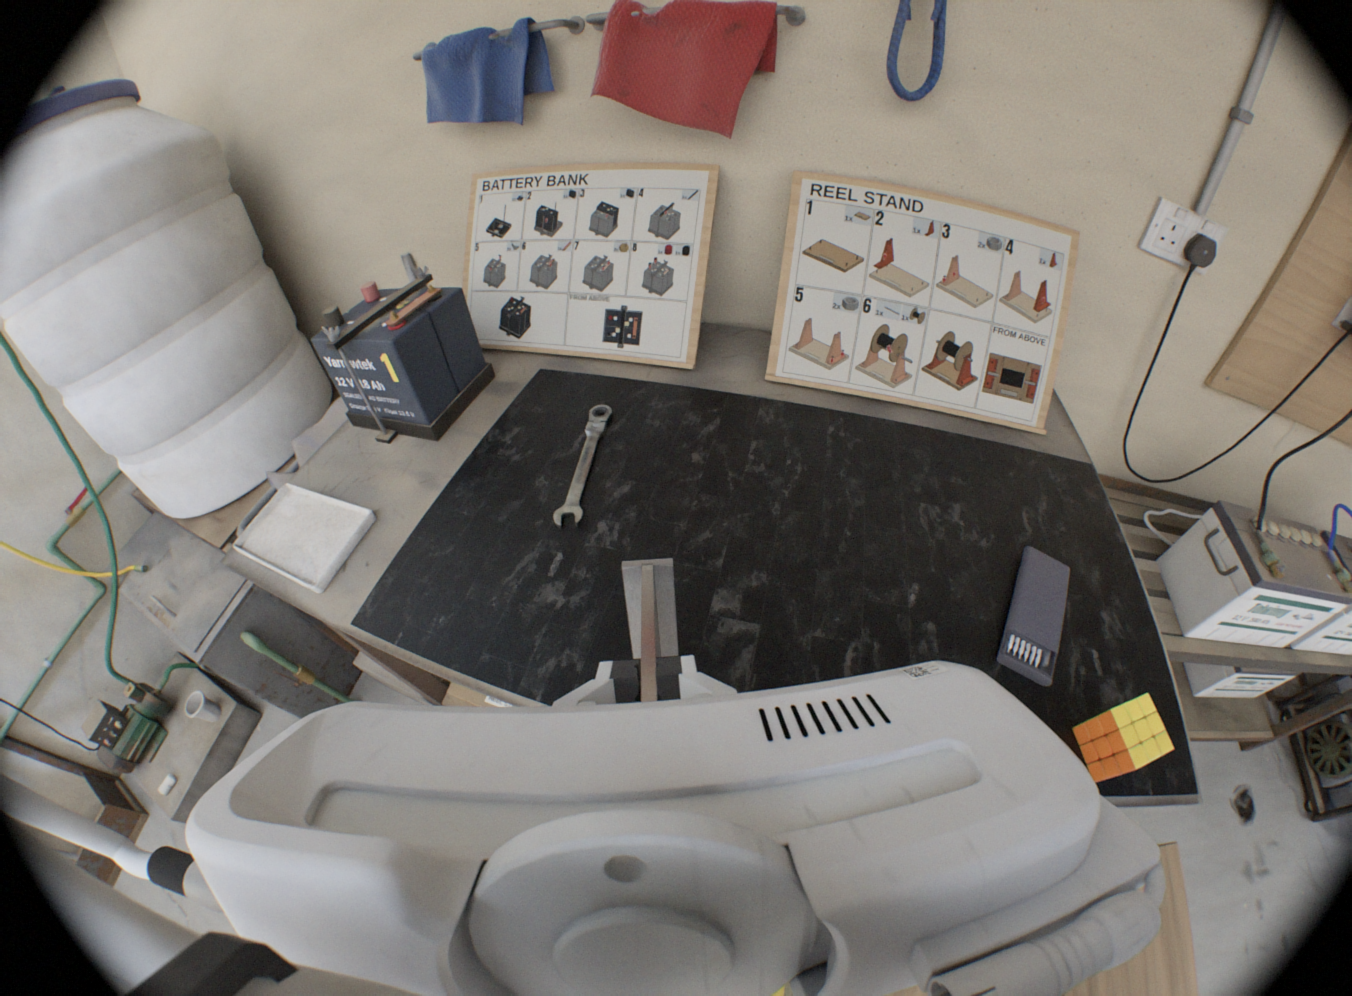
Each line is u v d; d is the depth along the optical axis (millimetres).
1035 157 470
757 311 785
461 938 54
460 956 52
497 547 475
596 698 140
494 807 78
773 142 569
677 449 578
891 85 440
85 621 723
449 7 470
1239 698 827
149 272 484
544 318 718
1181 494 744
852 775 84
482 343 749
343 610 414
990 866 53
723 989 59
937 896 51
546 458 569
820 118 527
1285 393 500
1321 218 303
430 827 70
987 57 400
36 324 360
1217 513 525
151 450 624
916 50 424
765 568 458
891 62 413
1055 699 345
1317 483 583
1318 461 553
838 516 503
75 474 691
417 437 602
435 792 79
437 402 587
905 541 478
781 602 432
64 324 394
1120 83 352
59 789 559
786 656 394
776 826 72
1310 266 354
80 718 671
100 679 752
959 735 87
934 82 420
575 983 54
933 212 547
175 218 500
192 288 571
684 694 149
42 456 594
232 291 668
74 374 448
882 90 476
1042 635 375
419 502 520
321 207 780
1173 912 225
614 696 149
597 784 84
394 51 525
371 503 518
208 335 631
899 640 400
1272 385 505
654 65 480
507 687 372
